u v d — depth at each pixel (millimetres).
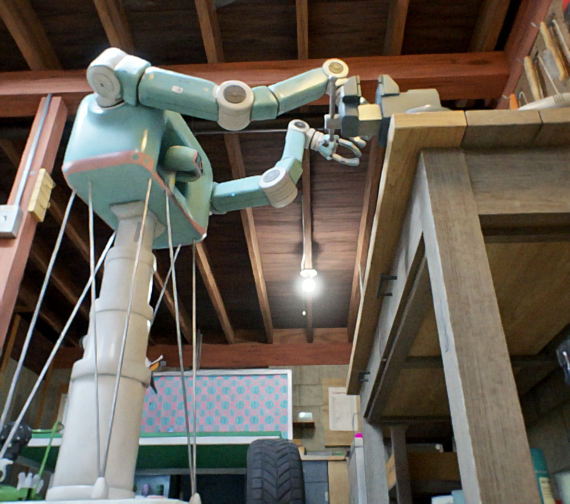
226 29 2486
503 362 850
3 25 2472
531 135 1049
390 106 1107
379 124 1133
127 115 1348
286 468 2030
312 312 5261
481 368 847
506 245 1139
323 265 4439
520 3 2308
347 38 2527
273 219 3852
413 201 1170
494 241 1083
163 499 966
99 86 1320
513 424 802
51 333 5624
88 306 4894
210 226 3931
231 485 4287
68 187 3534
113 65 1298
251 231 3685
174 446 3413
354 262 4393
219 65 2410
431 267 1010
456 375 856
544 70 1905
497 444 789
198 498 1153
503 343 866
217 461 3901
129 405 1160
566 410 1862
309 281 4064
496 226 1079
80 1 2365
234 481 4301
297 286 4775
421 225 1094
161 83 1311
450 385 894
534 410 2126
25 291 4584
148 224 1419
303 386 5243
